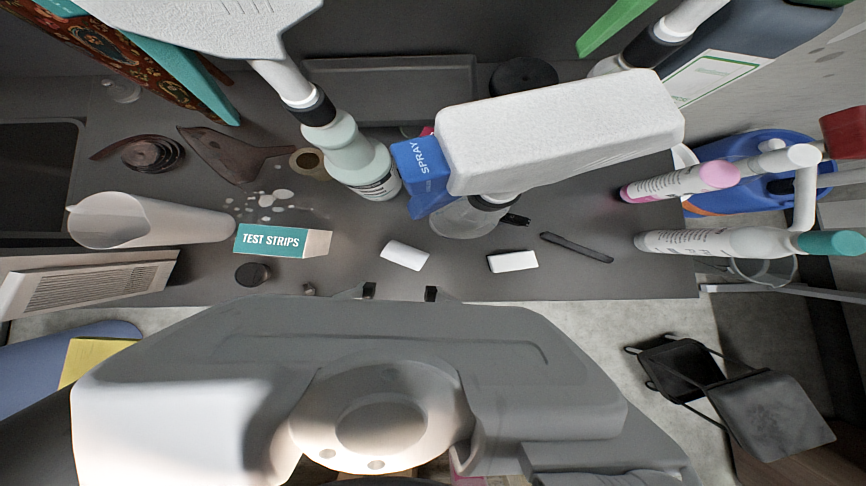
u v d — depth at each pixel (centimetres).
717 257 95.8
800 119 61.0
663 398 111.6
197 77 10.4
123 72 23.9
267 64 10.2
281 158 36.4
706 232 25.1
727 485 106.2
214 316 8.7
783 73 43.2
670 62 20.0
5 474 23.9
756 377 79.6
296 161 30.9
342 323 9.3
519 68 34.7
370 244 34.3
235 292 33.7
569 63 37.8
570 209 34.5
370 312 10.5
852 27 33.8
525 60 34.9
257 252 27.4
